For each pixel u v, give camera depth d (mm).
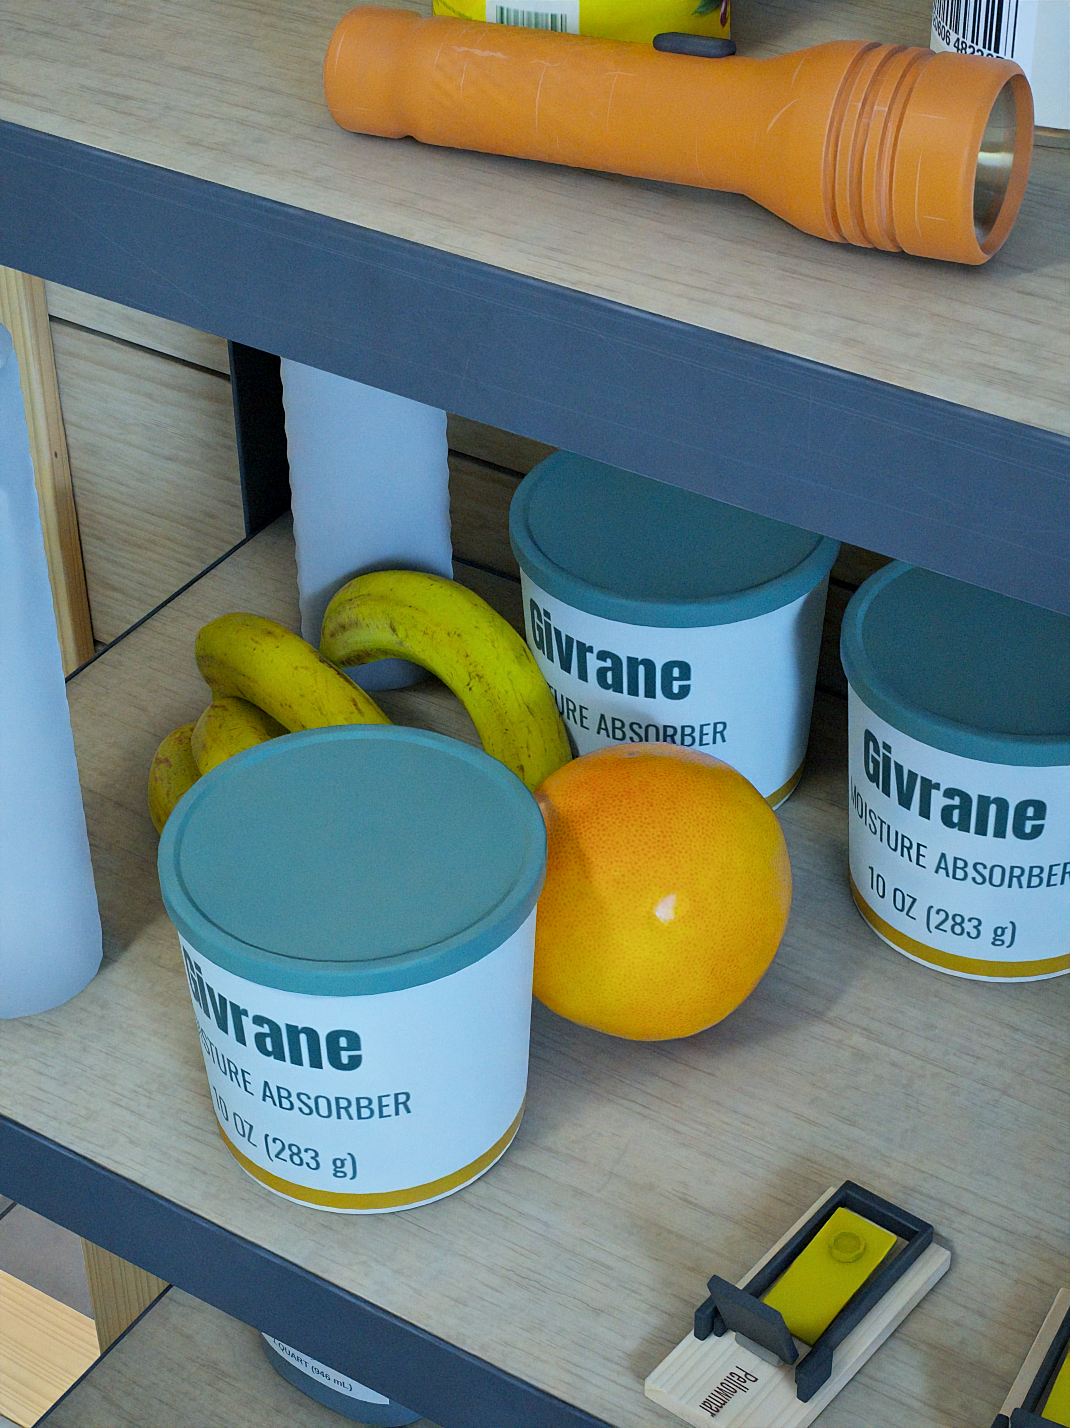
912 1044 951
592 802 905
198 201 645
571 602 979
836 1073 941
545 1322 857
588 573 983
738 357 580
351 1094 854
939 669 934
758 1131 920
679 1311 859
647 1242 882
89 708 1112
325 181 643
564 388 612
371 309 632
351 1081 850
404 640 1044
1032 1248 877
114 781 1074
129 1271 1675
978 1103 928
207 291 659
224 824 874
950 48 659
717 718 1001
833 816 1050
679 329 585
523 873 850
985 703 918
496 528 1184
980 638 947
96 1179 913
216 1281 904
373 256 623
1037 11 633
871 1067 943
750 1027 959
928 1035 955
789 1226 886
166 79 689
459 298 615
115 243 668
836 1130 920
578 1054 950
